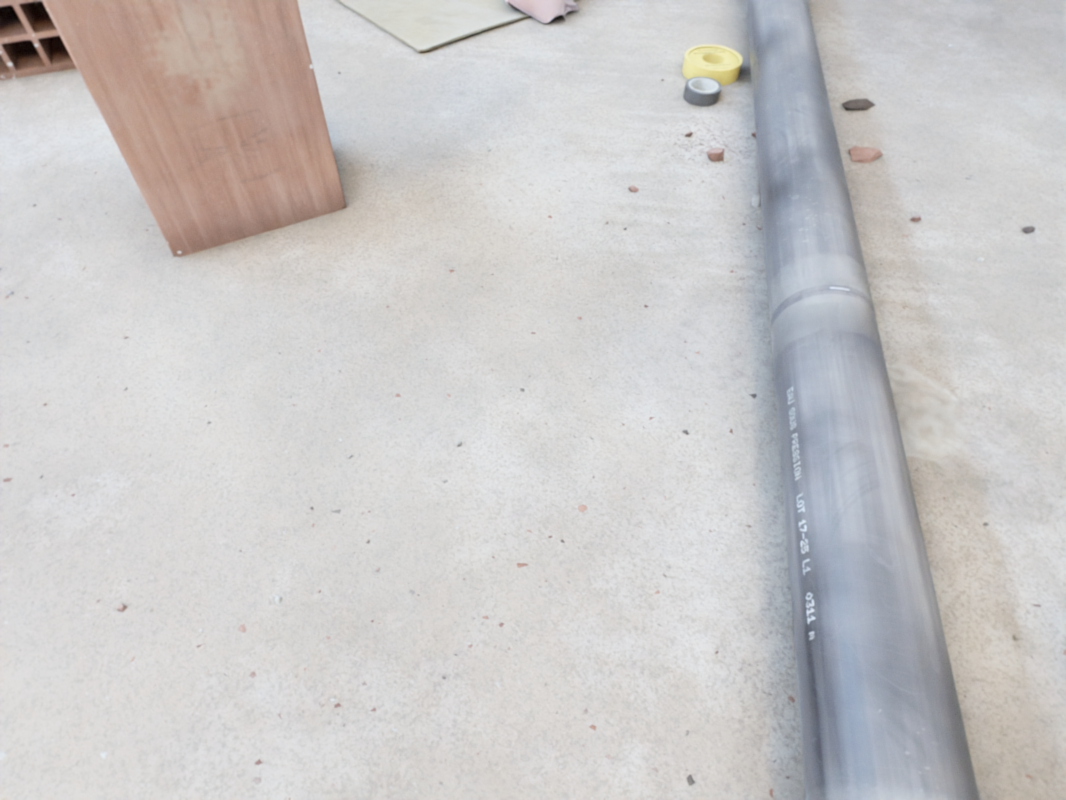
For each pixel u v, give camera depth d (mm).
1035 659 485
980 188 849
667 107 966
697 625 498
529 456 589
